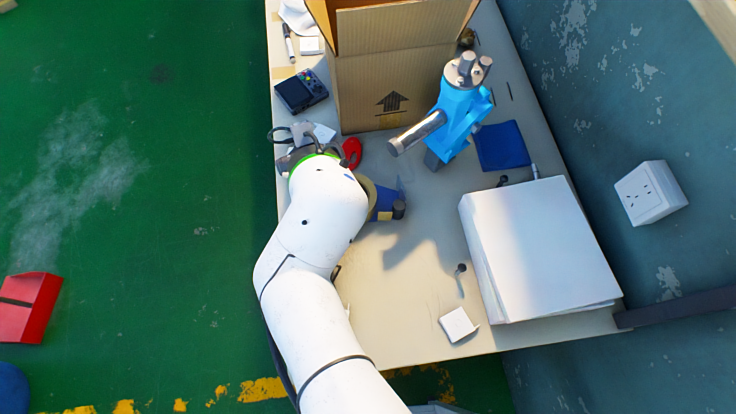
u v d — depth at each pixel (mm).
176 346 1485
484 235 716
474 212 736
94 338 1497
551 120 922
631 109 675
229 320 1526
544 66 921
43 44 2146
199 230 1685
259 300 515
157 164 1824
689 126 570
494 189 756
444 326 712
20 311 1536
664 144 617
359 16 589
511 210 737
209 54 2116
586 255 700
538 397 1192
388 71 736
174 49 2131
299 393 397
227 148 1861
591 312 736
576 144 840
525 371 1262
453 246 791
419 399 1410
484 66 633
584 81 787
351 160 877
